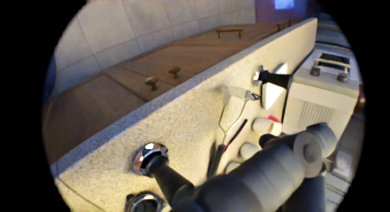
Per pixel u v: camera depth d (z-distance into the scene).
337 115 0.528
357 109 0.581
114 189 0.202
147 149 0.210
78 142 0.260
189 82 0.267
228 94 0.251
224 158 0.427
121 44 0.878
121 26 0.836
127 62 0.738
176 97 0.231
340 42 2.369
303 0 2.852
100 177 0.181
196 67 0.444
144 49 0.994
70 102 0.452
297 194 0.051
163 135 0.235
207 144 0.336
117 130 0.189
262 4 1.776
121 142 0.188
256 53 0.351
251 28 0.857
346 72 0.538
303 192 0.051
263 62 0.393
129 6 0.819
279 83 0.337
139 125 0.199
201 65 0.450
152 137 0.221
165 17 1.009
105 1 0.712
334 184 0.565
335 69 0.573
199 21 1.223
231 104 0.350
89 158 0.163
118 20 0.810
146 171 0.200
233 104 0.356
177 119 0.244
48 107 0.489
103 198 0.193
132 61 0.763
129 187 0.221
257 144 0.608
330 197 0.542
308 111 0.624
